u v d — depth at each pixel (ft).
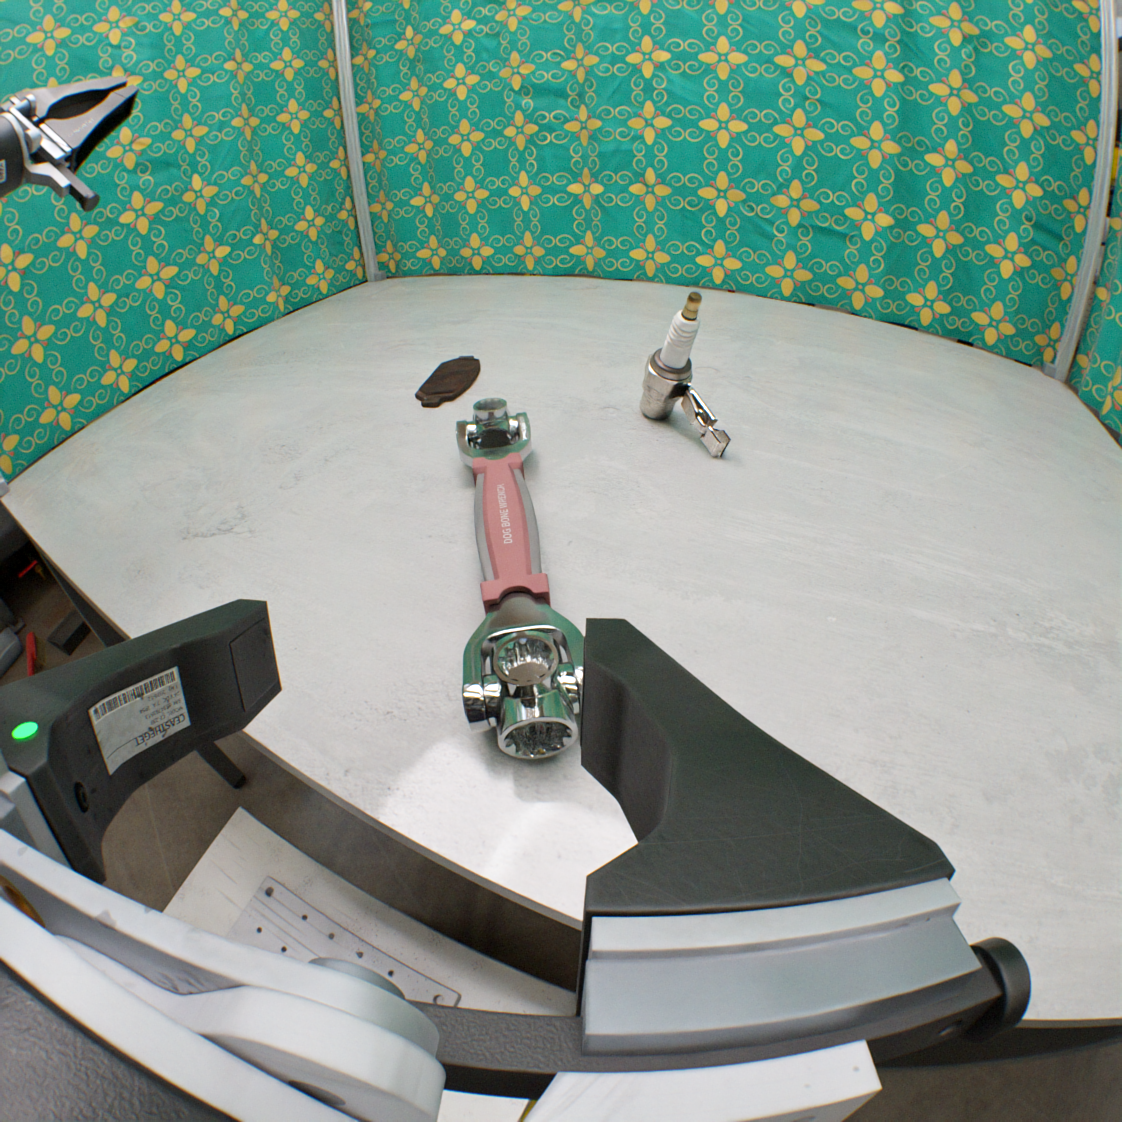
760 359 1.660
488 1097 0.836
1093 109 0.950
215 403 1.701
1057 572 0.827
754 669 0.731
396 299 2.625
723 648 0.764
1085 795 0.483
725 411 1.349
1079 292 1.477
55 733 0.196
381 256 3.187
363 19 2.013
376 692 0.730
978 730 0.604
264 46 1.756
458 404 1.446
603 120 2.098
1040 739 0.570
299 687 0.737
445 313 2.261
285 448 1.334
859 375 1.579
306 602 0.875
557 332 1.913
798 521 0.983
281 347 2.159
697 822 0.185
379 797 0.606
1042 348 1.844
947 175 1.591
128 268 1.785
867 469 1.124
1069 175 1.244
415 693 0.728
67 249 1.421
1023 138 1.261
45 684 0.227
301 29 1.849
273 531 1.042
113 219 1.589
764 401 1.398
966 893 0.440
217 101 1.711
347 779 0.624
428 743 0.666
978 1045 0.847
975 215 1.654
